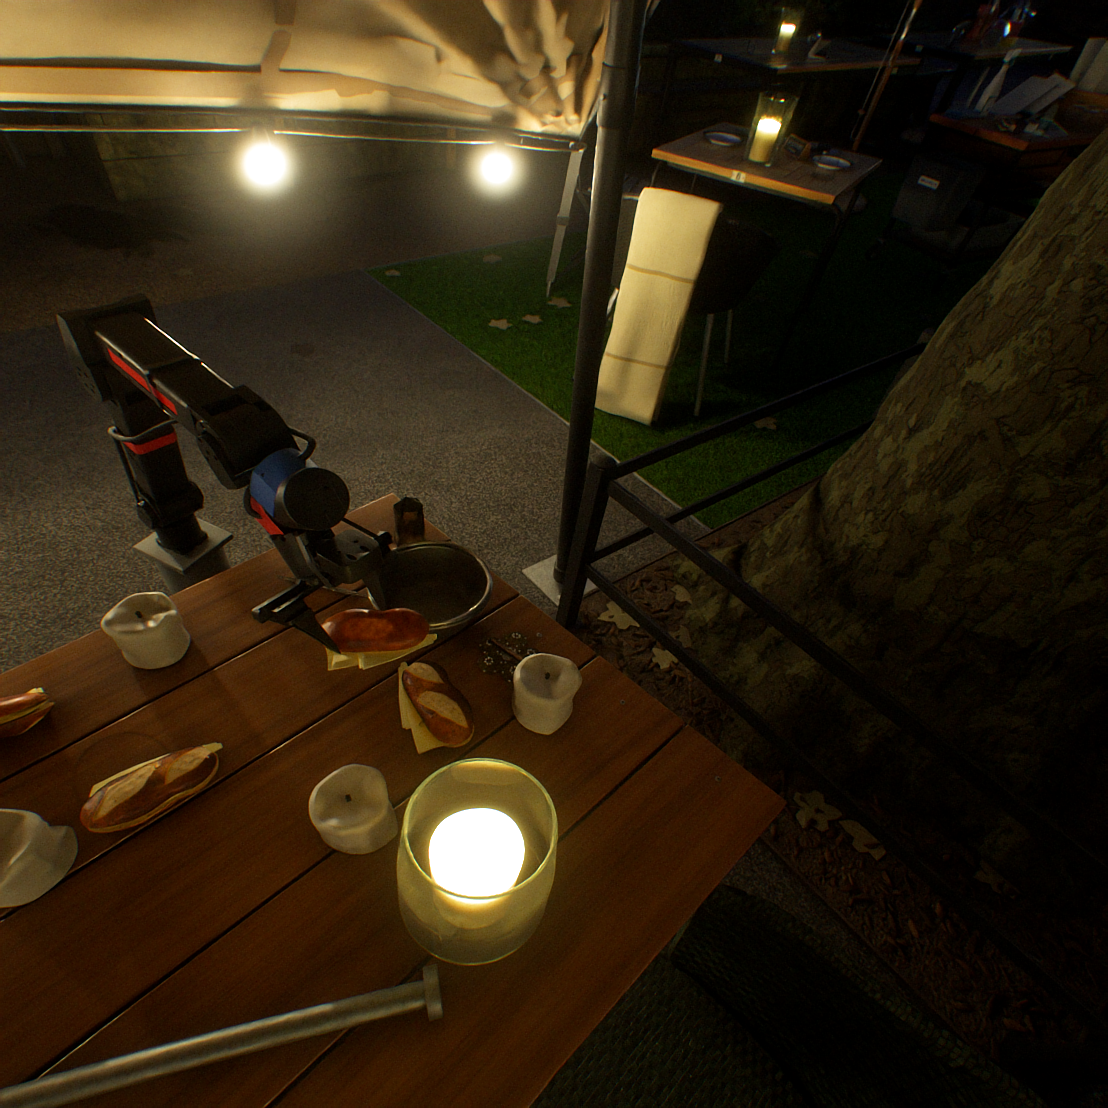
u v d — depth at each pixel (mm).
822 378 2879
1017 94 3498
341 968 584
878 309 3457
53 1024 541
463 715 729
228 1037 523
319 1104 521
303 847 653
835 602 1414
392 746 737
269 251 3243
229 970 576
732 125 2909
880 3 5837
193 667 781
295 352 2623
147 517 955
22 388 2296
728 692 1359
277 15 1157
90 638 794
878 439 1335
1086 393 943
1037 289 987
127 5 1044
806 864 1395
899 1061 693
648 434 2448
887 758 1478
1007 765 1365
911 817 1491
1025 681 1257
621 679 827
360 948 596
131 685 756
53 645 1603
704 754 766
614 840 687
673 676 1694
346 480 2121
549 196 4178
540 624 876
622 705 801
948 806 1467
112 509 1937
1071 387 951
